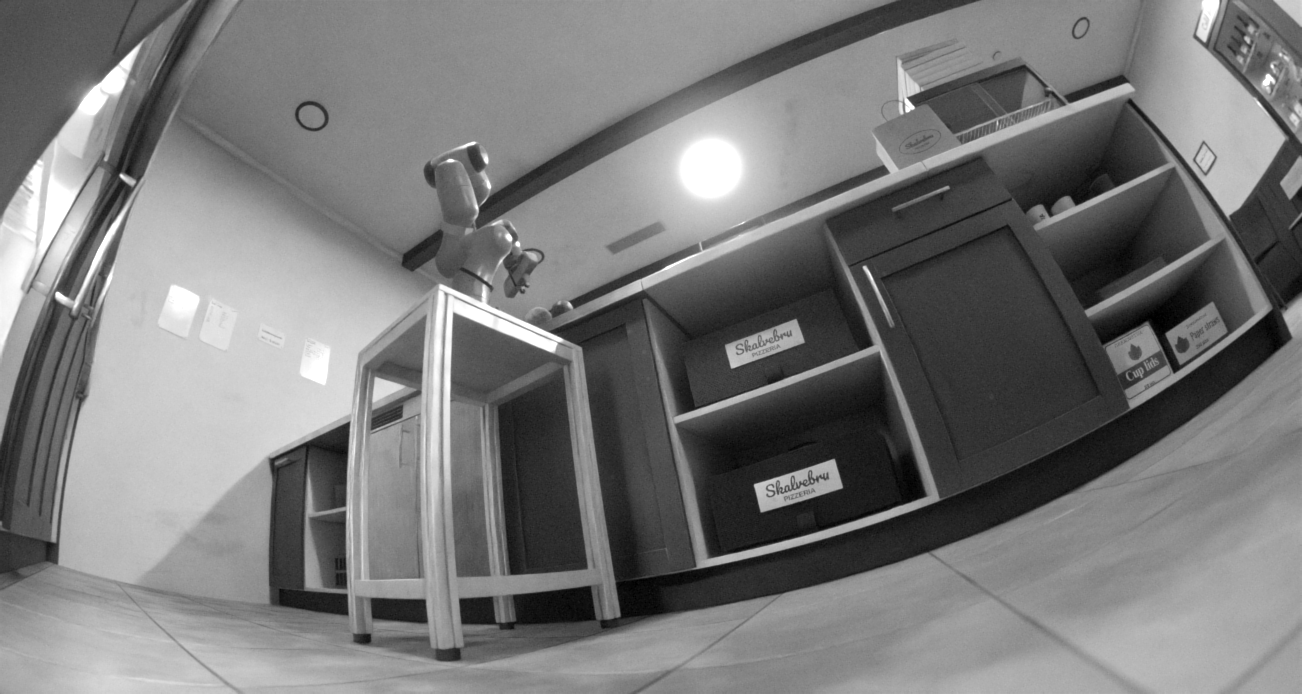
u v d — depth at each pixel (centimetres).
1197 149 216.7
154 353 165.2
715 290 139.7
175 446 162.3
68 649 13.6
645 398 121.7
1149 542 20.0
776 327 118.1
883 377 111.2
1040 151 101.5
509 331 103.3
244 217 244.5
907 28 260.6
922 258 101.0
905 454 113.8
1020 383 80.4
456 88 261.7
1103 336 100.9
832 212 115.8
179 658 28.4
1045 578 27.9
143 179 56.2
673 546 102.2
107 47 17.0
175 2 27.9
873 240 108.9
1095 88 293.3
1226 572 8.7
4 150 8.6
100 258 46.0
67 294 41.7
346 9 194.9
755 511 102.7
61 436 71.8
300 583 163.7
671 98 294.8
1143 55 237.2
